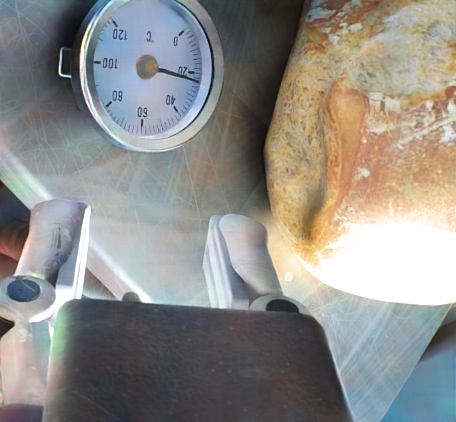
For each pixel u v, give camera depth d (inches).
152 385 2.85
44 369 4.74
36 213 6.37
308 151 12.33
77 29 10.76
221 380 2.94
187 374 2.94
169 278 12.42
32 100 10.49
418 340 17.08
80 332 3.06
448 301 13.96
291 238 13.03
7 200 40.72
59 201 6.56
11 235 28.88
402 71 11.27
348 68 11.45
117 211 11.63
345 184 11.41
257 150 13.23
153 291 12.26
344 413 2.89
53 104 10.70
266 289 5.95
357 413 16.05
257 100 13.08
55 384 2.80
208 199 12.70
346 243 11.93
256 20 12.82
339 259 12.26
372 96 11.11
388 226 11.64
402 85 11.22
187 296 12.70
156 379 2.89
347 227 11.70
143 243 12.01
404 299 13.48
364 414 16.22
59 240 6.03
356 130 11.28
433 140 11.10
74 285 5.63
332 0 12.13
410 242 11.88
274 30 13.10
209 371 2.98
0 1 9.94
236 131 12.88
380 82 11.33
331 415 2.86
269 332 3.27
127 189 11.69
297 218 12.71
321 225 11.94
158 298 12.34
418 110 10.97
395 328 16.44
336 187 11.43
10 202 40.27
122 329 3.12
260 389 2.93
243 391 2.91
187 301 12.72
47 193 10.87
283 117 12.67
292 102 12.55
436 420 20.39
